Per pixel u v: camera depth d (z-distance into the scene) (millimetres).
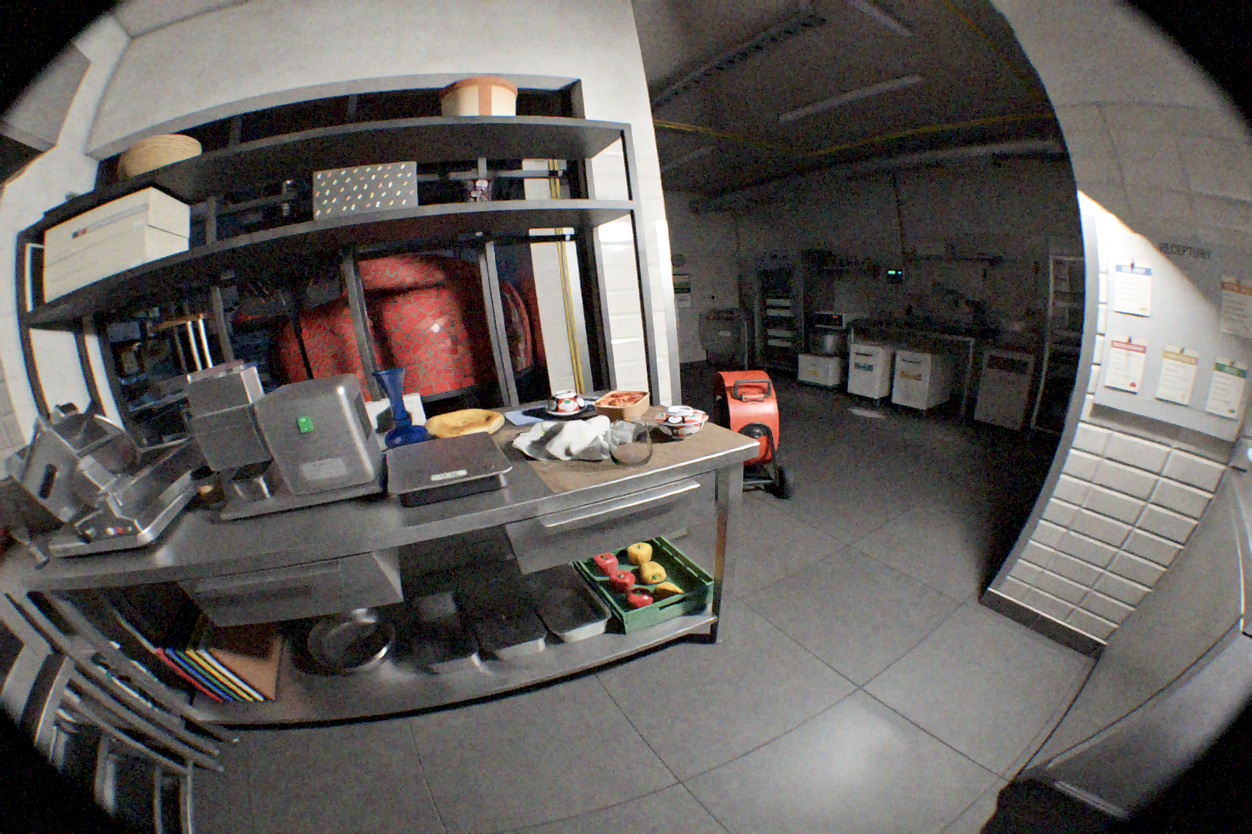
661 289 1428
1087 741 208
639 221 1005
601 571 1315
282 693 692
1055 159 1426
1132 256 482
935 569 1339
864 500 1977
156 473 594
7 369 288
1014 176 2091
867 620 1158
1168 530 480
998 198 2341
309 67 634
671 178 4282
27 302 334
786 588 1412
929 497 1894
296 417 616
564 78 1009
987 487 1871
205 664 549
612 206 962
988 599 1045
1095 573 686
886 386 3416
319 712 660
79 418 394
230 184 667
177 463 676
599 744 789
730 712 874
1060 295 2222
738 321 4967
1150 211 378
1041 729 449
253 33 435
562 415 1143
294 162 693
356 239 883
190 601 709
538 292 2397
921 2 591
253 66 530
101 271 455
